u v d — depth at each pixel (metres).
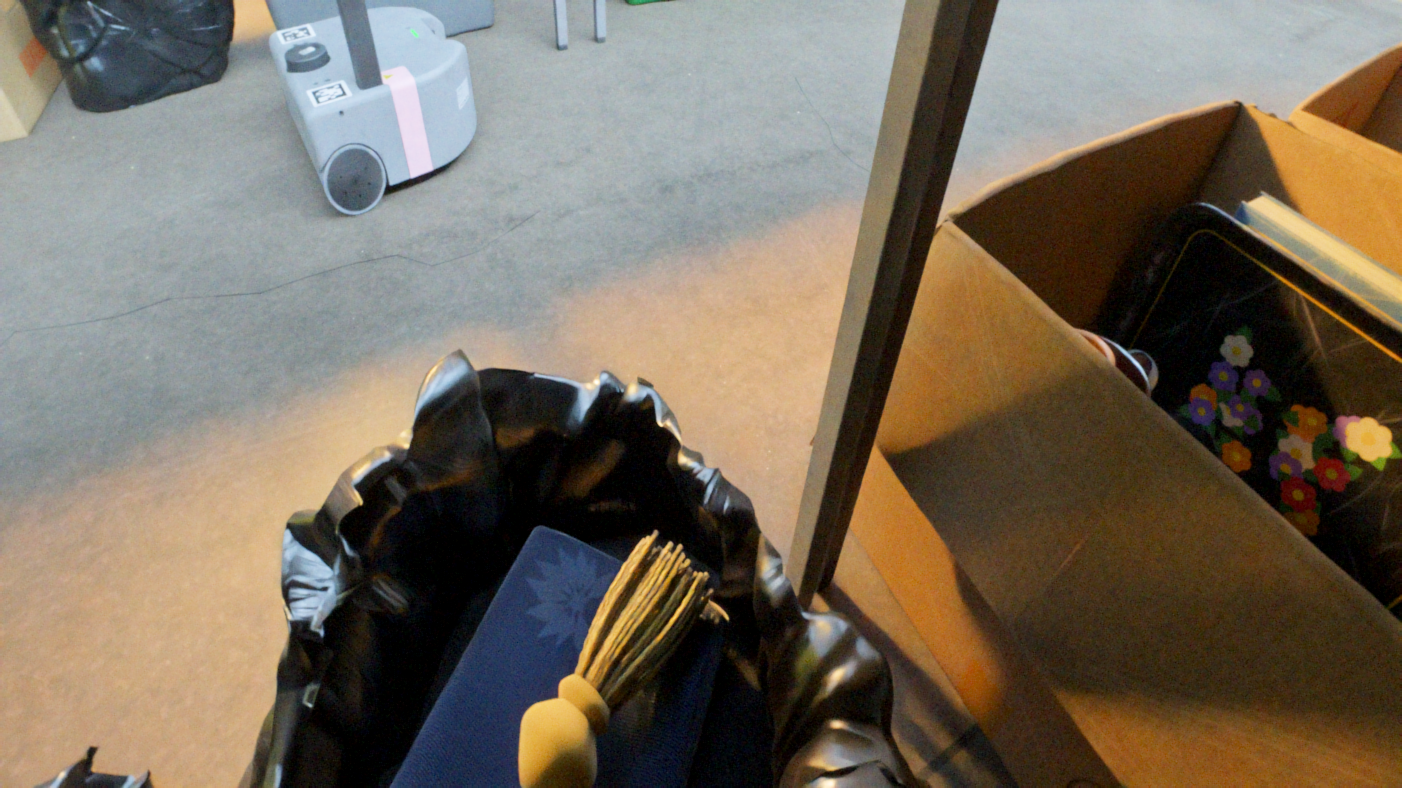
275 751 0.263
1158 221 0.719
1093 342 0.488
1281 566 0.308
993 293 0.441
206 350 0.837
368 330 0.876
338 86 0.986
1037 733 0.510
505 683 0.323
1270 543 0.311
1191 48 1.791
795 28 1.684
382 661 0.295
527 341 0.877
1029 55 1.664
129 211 1.034
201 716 0.550
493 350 0.863
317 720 0.282
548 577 0.362
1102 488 0.383
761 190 1.152
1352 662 0.287
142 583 0.625
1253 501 0.317
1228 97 1.573
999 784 0.547
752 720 0.342
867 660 0.275
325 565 0.283
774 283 0.983
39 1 1.112
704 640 0.339
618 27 1.629
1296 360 0.597
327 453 0.740
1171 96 1.551
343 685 0.280
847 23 1.732
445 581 0.352
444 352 0.856
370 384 0.813
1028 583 0.431
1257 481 0.651
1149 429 0.358
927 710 0.587
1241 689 0.325
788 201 1.133
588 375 0.841
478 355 0.855
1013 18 1.850
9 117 1.146
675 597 0.320
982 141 1.326
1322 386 0.581
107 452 0.724
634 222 1.069
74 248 0.965
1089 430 0.388
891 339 0.462
